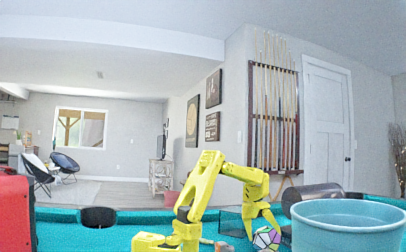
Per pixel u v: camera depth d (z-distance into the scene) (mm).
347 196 1077
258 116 2192
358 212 351
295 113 2323
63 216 603
